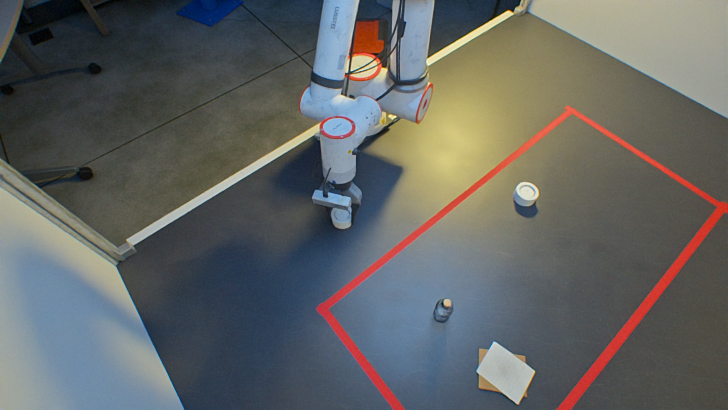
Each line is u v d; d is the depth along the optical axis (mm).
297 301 953
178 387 852
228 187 1150
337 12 823
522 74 1391
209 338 909
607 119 1260
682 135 1214
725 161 1153
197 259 1023
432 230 1052
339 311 937
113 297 866
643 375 839
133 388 680
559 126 1248
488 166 1167
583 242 1020
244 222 1082
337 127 832
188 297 966
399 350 884
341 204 899
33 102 2671
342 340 899
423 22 851
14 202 713
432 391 835
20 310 525
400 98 1019
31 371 469
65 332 594
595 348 873
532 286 958
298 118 2510
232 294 968
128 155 2376
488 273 980
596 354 866
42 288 614
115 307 840
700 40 1192
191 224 1083
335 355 881
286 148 1232
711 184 1109
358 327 915
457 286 963
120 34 3087
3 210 656
